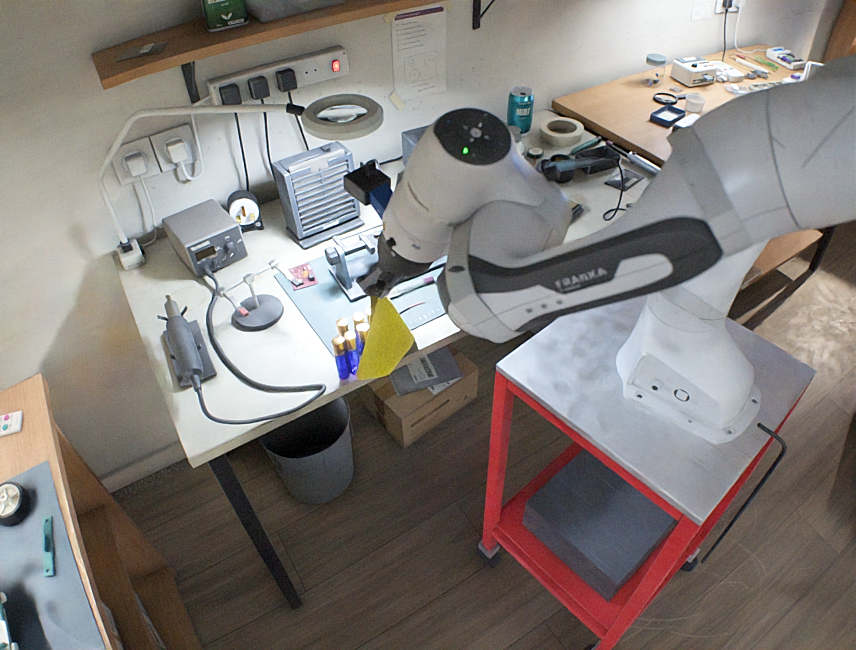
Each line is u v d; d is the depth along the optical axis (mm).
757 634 1310
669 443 838
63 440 1026
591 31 1610
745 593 1394
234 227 1150
